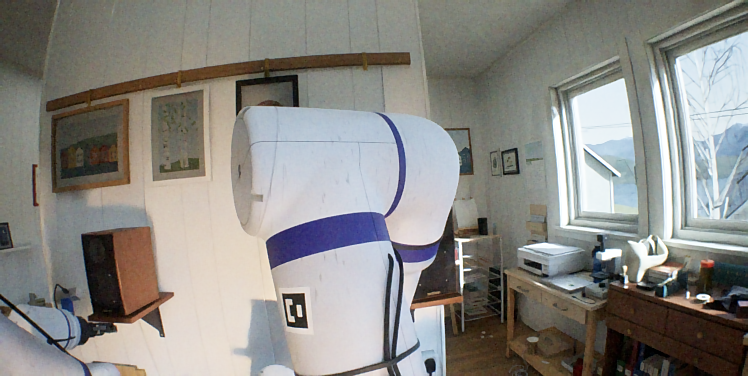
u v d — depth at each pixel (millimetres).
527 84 2708
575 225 2341
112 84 962
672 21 1177
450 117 3638
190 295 1006
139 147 982
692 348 888
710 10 943
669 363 1048
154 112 968
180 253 1003
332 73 1081
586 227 2194
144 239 866
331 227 262
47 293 1839
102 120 936
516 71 2854
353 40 1091
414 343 269
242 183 286
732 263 984
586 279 1875
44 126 909
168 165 980
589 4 1772
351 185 283
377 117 338
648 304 1160
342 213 269
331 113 311
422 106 1123
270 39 1051
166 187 998
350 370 231
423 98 1124
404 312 274
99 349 939
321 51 1075
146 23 980
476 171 3676
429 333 1121
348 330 240
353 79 1090
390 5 1110
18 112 1611
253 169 250
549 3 1973
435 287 839
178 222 1003
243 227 296
